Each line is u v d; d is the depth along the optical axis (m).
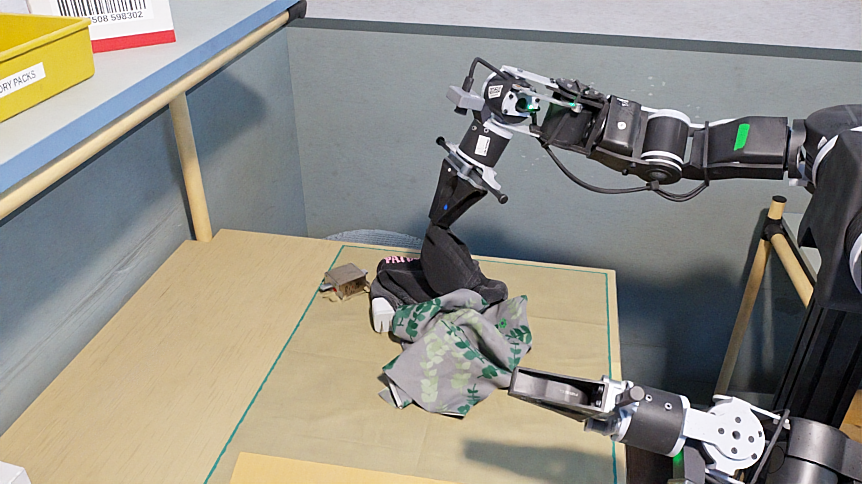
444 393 0.893
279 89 1.609
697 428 0.598
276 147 1.628
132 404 0.881
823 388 0.783
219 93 1.326
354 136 1.723
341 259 1.171
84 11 0.658
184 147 1.128
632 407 0.579
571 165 1.659
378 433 0.844
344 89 1.662
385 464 0.804
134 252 1.104
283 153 1.675
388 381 0.897
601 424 0.635
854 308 0.678
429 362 0.882
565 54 1.524
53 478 0.781
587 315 1.047
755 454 0.599
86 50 0.602
